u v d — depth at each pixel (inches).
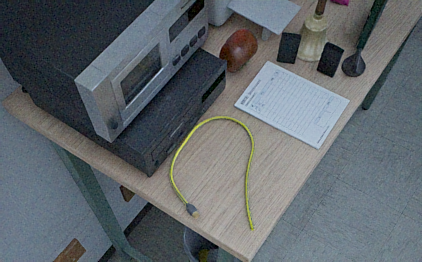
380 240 62.96
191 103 26.14
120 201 53.75
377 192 65.96
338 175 66.92
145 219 63.13
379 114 71.46
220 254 31.72
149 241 61.83
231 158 28.08
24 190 36.76
